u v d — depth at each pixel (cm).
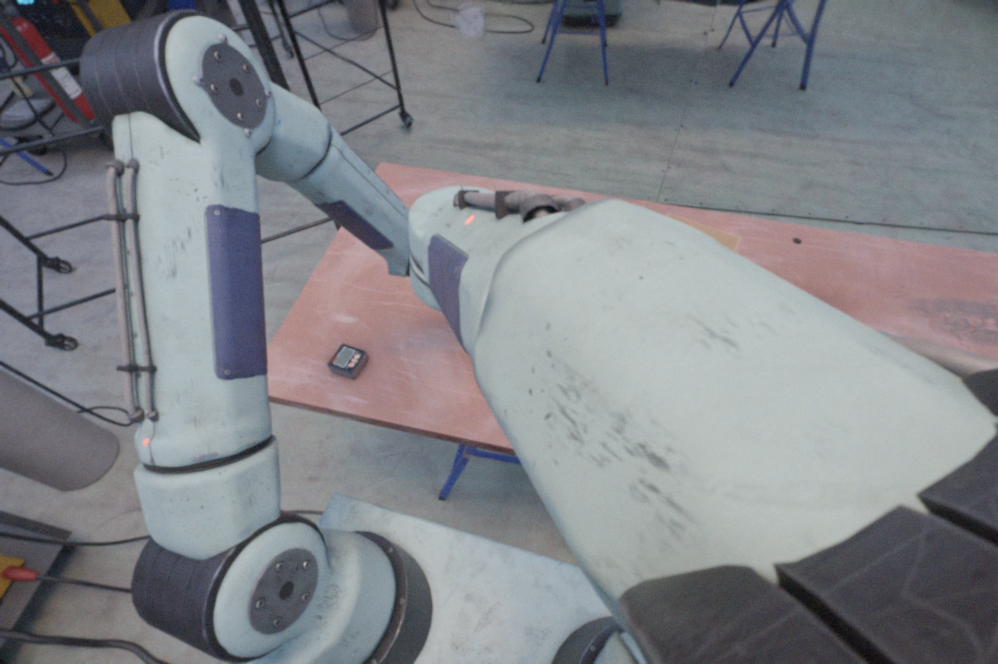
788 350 8.0
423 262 33.3
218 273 36.3
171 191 34.6
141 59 32.7
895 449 6.5
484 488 169.3
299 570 41.7
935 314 104.7
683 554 7.2
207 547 37.5
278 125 42.1
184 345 35.7
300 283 219.9
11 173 261.3
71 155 270.1
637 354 9.1
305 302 105.9
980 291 108.2
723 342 8.6
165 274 34.9
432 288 27.8
